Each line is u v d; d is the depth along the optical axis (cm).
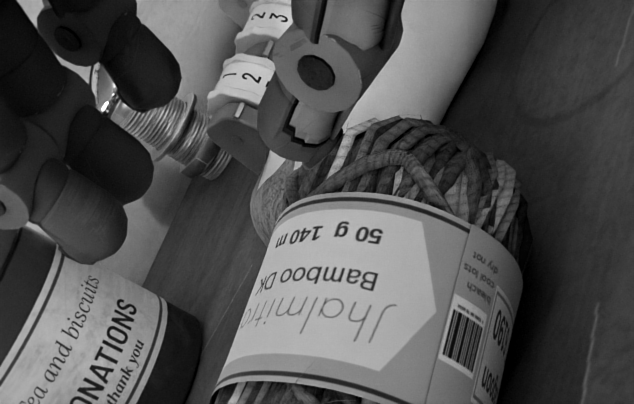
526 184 30.7
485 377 23.7
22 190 17.8
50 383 43.2
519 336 27.0
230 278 49.5
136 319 45.8
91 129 20.2
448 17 34.6
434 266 23.7
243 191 55.2
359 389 21.8
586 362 24.2
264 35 47.6
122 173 20.5
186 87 70.5
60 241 18.7
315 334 22.7
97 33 20.5
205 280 52.7
